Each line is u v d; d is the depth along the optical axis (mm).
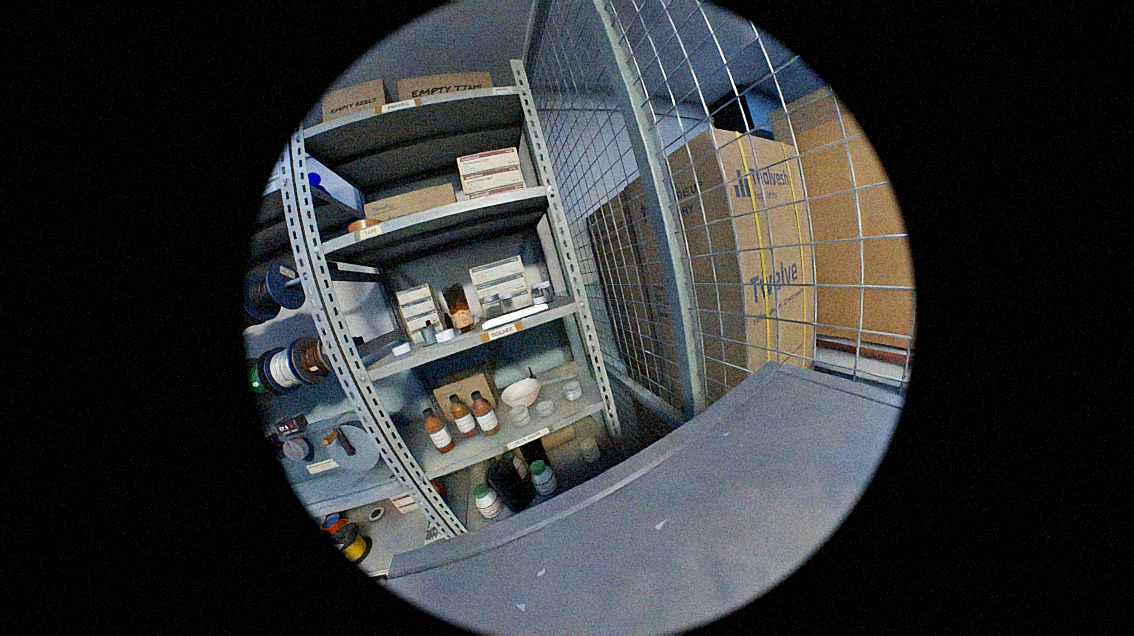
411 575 105
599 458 919
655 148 368
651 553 106
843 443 118
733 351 529
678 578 88
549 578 103
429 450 677
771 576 71
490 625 78
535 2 433
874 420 118
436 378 960
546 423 708
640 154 380
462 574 108
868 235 480
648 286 789
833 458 113
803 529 85
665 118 1243
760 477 127
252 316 424
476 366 930
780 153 497
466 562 116
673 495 139
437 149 695
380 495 523
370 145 549
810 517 88
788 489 110
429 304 756
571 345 1176
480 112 612
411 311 732
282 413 694
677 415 575
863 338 561
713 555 93
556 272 1109
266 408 660
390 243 637
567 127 1044
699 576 85
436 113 546
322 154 474
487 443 667
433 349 558
